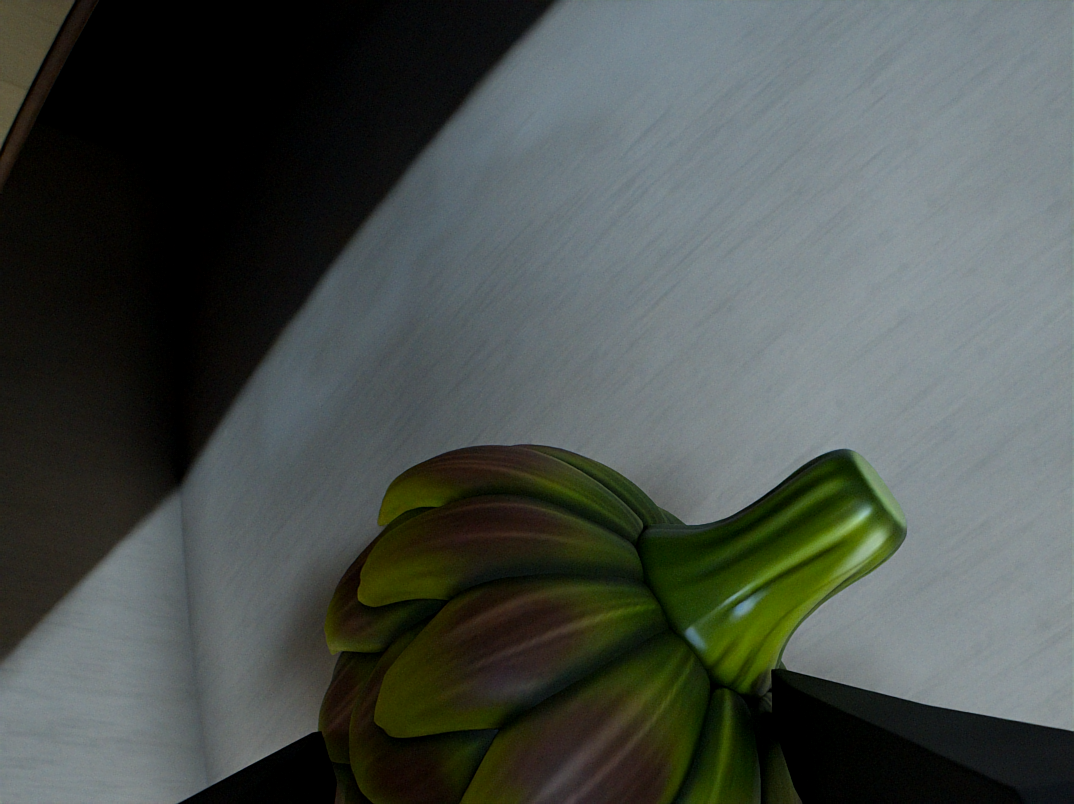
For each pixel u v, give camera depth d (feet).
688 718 0.486
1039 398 0.774
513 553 0.468
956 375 0.821
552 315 1.150
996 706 0.768
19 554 1.464
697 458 0.981
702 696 0.503
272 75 1.965
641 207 1.084
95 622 1.535
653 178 1.079
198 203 2.100
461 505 0.482
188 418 1.854
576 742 0.442
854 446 0.874
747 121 1.004
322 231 1.594
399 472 1.303
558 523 0.490
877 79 0.906
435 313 1.310
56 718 1.394
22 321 1.667
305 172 1.700
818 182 0.934
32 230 1.780
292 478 1.501
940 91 0.860
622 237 1.095
